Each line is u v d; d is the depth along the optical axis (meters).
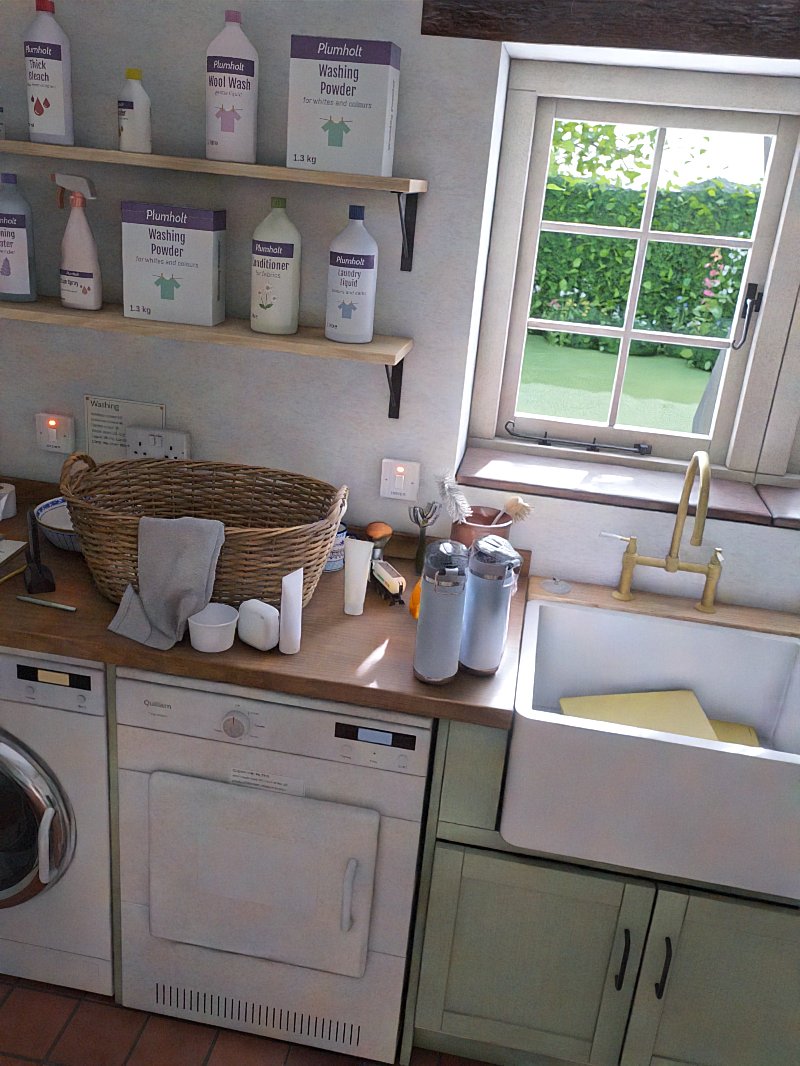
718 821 1.642
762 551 2.101
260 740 1.775
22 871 1.978
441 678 1.678
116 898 1.997
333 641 1.815
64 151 1.842
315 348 1.889
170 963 2.013
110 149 2.047
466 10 1.835
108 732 1.868
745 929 1.731
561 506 2.145
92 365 2.224
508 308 2.264
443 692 1.671
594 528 2.149
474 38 1.852
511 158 2.150
